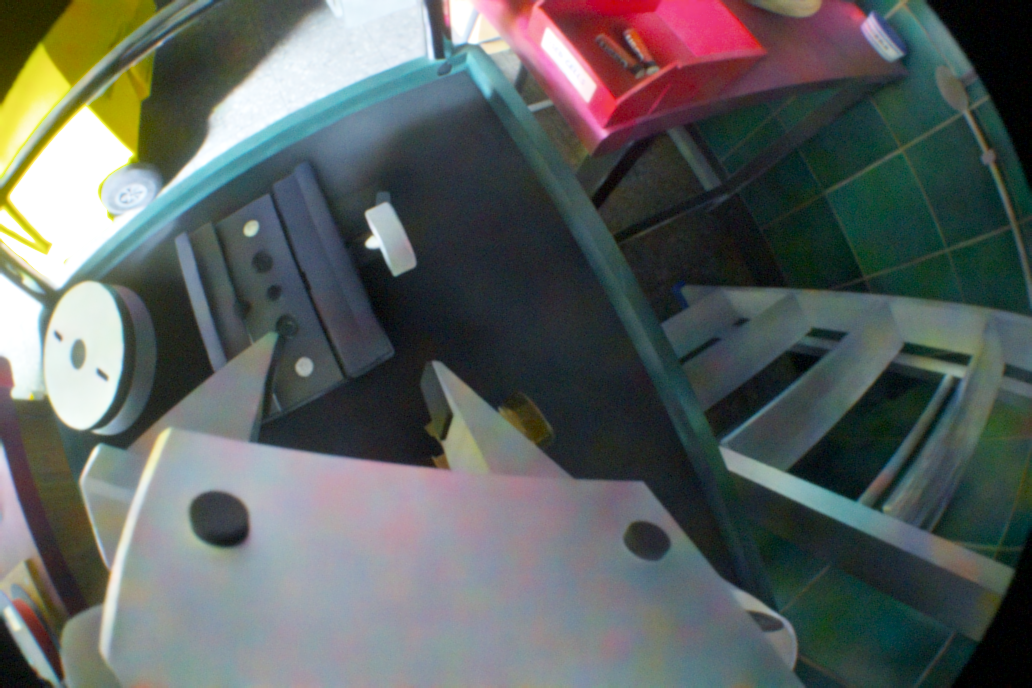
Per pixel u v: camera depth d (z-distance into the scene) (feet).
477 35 3.433
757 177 3.168
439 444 0.918
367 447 0.902
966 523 0.875
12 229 1.998
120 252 0.856
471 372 0.936
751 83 1.036
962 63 0.649
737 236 3.798
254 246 0.759
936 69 0.953
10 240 2.033
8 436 0.611
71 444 0.768
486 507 0.171
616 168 1.375
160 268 0.877
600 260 0.960
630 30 0.950
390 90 0.963
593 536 0.173
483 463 0.344
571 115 1.028
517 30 0.990
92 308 0.676
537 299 0.963
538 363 0.952
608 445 0.953
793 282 3.377
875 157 1.967
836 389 1.543
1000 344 0.925
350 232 0.904
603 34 0.938
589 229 0.938
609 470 0.949
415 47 3.709
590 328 0.970
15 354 2.939
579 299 0.973
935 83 1.095
